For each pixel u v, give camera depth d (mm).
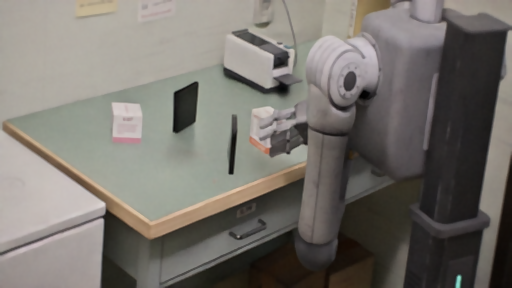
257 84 3113
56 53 2780
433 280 2239
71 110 2803
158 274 2430
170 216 2367
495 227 3279
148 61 3047
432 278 2238
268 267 3243
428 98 2227
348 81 2177
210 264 2577
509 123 3189
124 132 2663
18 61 2692
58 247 2299
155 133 2748
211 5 3189
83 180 2475
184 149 2687
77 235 2334
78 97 2879
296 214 2798
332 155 2229
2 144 2566
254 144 2764
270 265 3255
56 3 2736
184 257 2489
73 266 2349
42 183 2418
